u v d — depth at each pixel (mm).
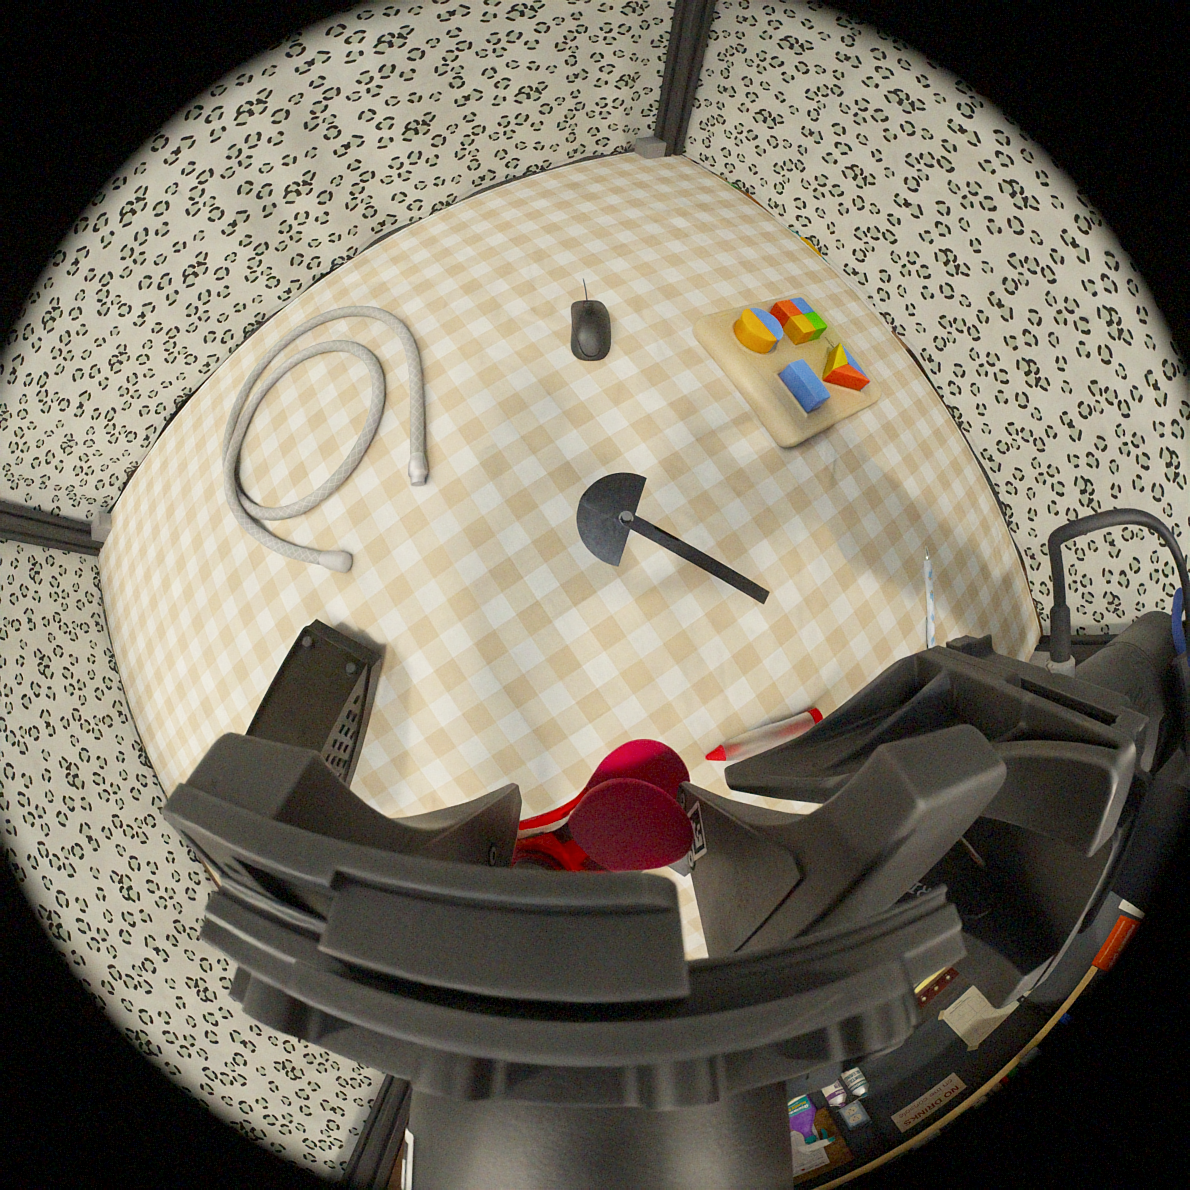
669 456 385
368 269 395
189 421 377
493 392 385
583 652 373
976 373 322
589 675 372
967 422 385
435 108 217
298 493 375
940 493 394
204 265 226
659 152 408
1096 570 248
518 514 379
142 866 224
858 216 303
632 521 378
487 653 371
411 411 368
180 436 376
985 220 147
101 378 202
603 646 374
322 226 310
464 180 373
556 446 383
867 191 257
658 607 377
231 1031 146
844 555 384
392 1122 168
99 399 219
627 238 404
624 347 392
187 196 112
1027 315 190
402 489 378
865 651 379
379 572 373
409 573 373
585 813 122
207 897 306
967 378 342
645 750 151
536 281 396
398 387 384
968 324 286
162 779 345
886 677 115
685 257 403
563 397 387
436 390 385
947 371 368
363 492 377
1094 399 157
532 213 405
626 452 384
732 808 92
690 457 386
